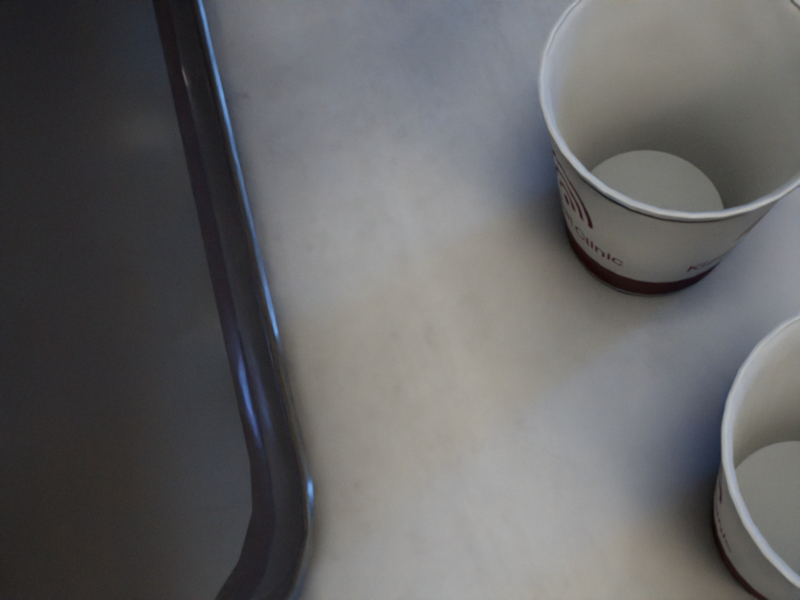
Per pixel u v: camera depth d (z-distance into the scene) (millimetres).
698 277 351
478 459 349
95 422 357
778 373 291
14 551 345
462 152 385
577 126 346
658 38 331
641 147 375
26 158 392
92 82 401
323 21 407
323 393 359
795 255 365
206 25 384
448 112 391
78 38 408
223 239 372
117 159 390
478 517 342
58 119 397
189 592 337
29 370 365
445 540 341
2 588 341
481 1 406
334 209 381
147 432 355
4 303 374
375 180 384
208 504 346
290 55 403
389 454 351
